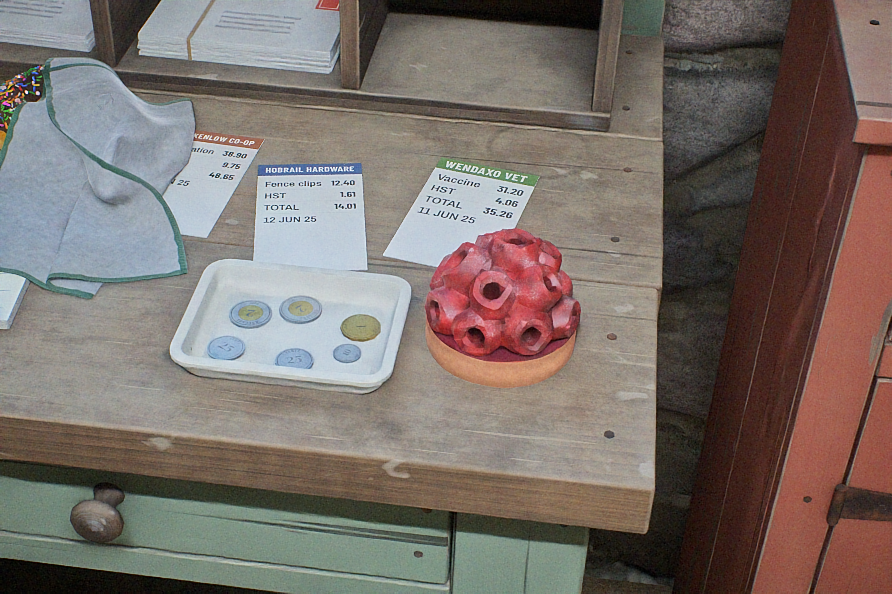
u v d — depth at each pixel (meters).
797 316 1.004
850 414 0.959
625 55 1.191
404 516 0.893
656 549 1.686
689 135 1.322
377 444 0.801
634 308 0.910
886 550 1.037
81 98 1.000
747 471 1.170
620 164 1.051
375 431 0.809
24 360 0.850
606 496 0.788
